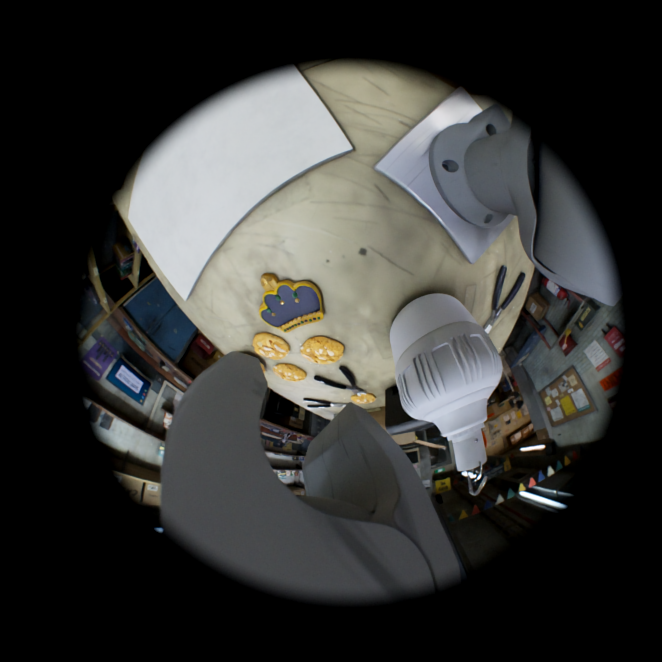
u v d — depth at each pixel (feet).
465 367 0.291
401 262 0.463
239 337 0.713
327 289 0.539
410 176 0.230
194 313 0.563
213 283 0.463
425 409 0.351
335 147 0.173
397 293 0.552
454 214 0.289
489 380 0.269
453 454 10.501
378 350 0.796
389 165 0.213
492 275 0.448
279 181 0.231
